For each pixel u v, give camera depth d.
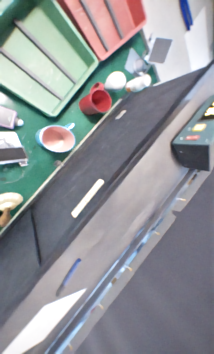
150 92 0.390
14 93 0.303
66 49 0.338
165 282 0.310
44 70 0.330
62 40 0.326
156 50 0.398
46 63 0.326
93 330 0.340
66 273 0.266
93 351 0.318
